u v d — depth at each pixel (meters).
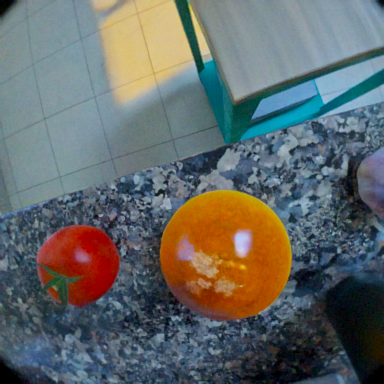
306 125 0.172
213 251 0.135
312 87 0.736
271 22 0.174
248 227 0.139
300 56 0.174
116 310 0.212
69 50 1.098
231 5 0.176
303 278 0.184
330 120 0.169
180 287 0.146
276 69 0.177
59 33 1.097
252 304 0.140
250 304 0.140
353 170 0.170
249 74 0.181
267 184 0.181
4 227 0.222
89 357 0.225
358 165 0.169
